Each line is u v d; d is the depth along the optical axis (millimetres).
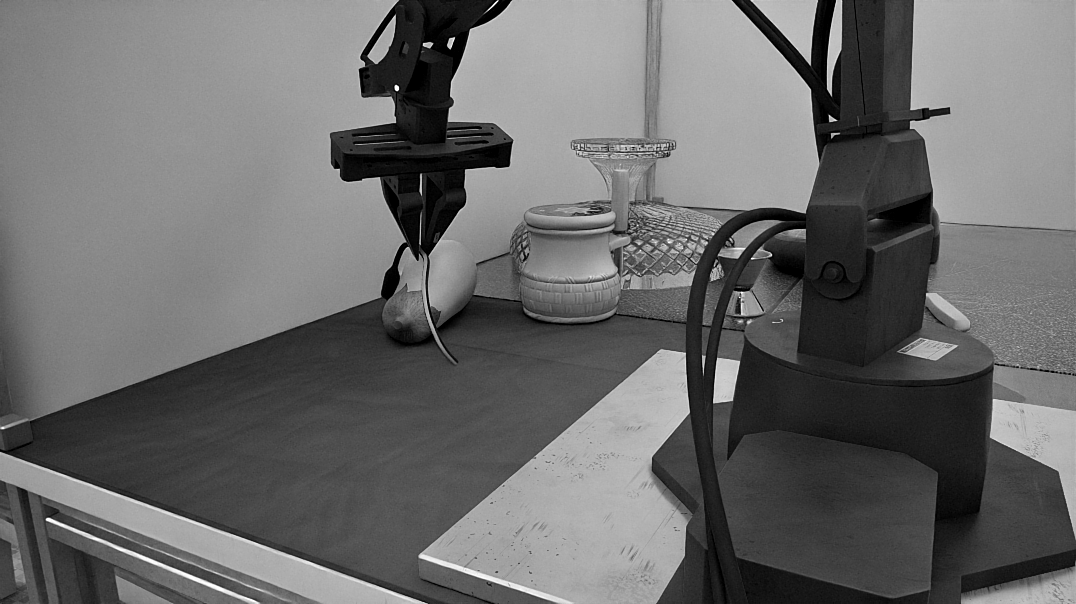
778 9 1426
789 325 441
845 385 364
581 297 764
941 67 1328
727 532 258
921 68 1342
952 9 1301
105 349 600
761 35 1450
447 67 611
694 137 1553
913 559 267
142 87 602
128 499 449
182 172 642
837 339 379
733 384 578
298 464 487
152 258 627
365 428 540
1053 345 702
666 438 488
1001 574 340
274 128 723
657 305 843
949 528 369
